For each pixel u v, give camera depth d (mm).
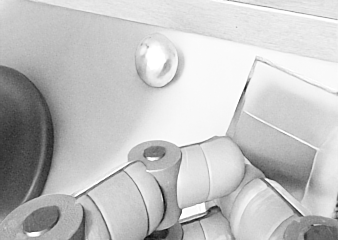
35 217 60
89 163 275
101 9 744
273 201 79
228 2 607
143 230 71
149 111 287
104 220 64
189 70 299
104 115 290
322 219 72
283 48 665
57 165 277
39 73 314
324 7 549
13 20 343
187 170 80
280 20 603
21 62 321
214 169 83
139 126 283
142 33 320
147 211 72
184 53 306
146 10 697
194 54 304
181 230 91
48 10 343
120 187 69
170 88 294
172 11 674
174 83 295
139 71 271
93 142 282
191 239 90
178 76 297
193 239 91
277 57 294
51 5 347
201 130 276
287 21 600
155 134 278
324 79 281
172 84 295
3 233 57
